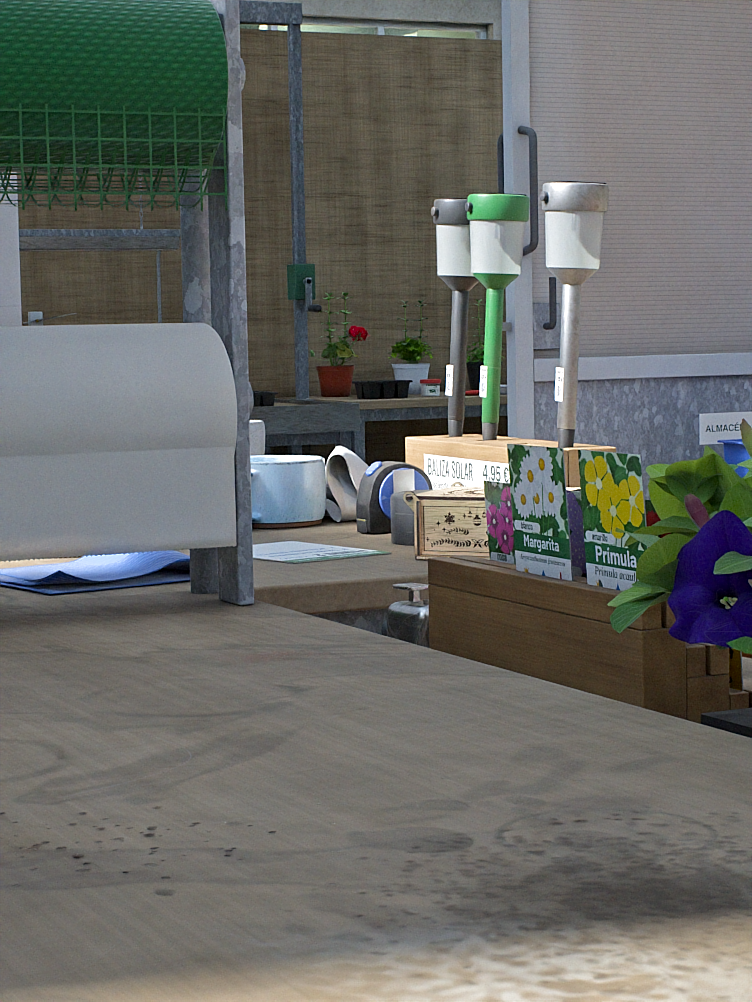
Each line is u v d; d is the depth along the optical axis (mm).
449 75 7911
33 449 1354
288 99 7643
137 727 1023
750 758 922
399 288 7879
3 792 884
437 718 1030
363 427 7179
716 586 1029
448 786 878
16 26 1335
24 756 958
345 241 7774
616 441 4768
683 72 4785
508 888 718
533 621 1337
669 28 4762
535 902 700
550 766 914
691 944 649
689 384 4842
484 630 1396
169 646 1283
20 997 611
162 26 1378
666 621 1231
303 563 1809
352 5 10780
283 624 1368
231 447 1413
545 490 1334
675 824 804
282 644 1281
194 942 662
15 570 1749
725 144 4845
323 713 1050
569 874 735
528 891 714
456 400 2159
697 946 647
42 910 703
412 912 691
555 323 4616
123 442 1379
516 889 717
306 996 607
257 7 7120
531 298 4633
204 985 619
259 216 7624
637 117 4741
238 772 915
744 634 1012
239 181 1442
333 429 6914
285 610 1435
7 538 1352
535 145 4546
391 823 815
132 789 885
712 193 4839
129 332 1410
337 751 955
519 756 936
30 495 1357
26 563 1854
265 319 7659
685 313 4828
